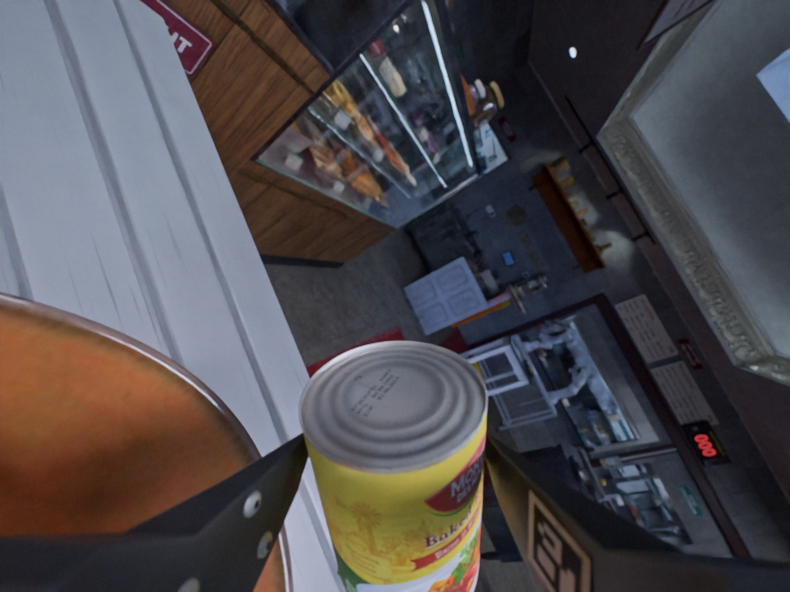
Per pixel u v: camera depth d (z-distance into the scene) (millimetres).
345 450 87
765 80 2011
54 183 183
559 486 76
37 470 108
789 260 2488
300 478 103
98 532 116
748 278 3009
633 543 56
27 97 192
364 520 88
